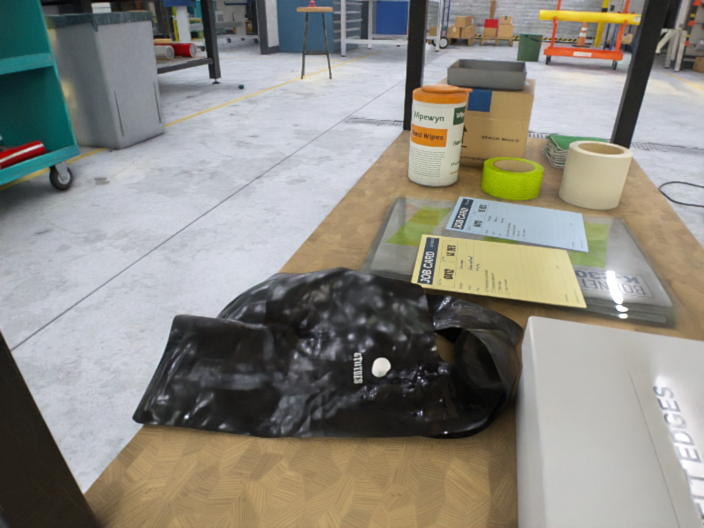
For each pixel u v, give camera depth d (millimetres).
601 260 632
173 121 2770
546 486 250
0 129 1807
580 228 716
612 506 238
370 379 441
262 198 1666
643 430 282
